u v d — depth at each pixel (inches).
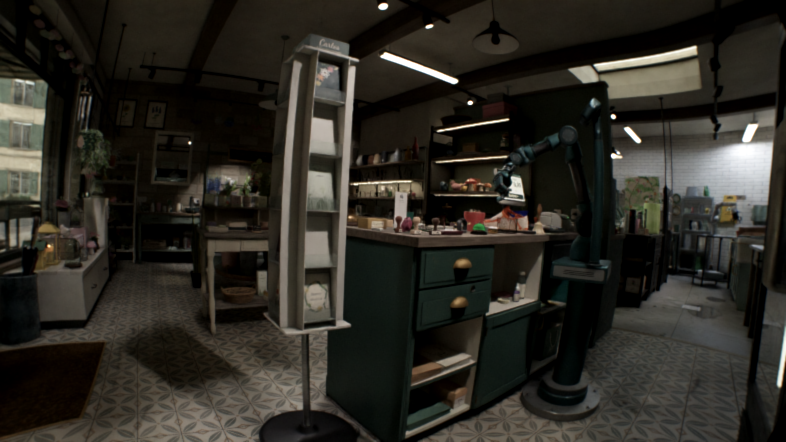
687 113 159.23
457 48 154.31
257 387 68.71
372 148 274.88
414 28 124.26
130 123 185.01
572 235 76.61
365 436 54.65
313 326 49.20
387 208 255.41
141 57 149.94
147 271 165.74
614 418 51.95
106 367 60.48
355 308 59.74
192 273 145.62
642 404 54.76
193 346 84.47
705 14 84.74
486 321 58.11
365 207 278.34
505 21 121.57
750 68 111.12
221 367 75.39
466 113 137.85
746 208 180.30
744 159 181.22
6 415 41.33
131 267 169.21
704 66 113.77
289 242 47.74
